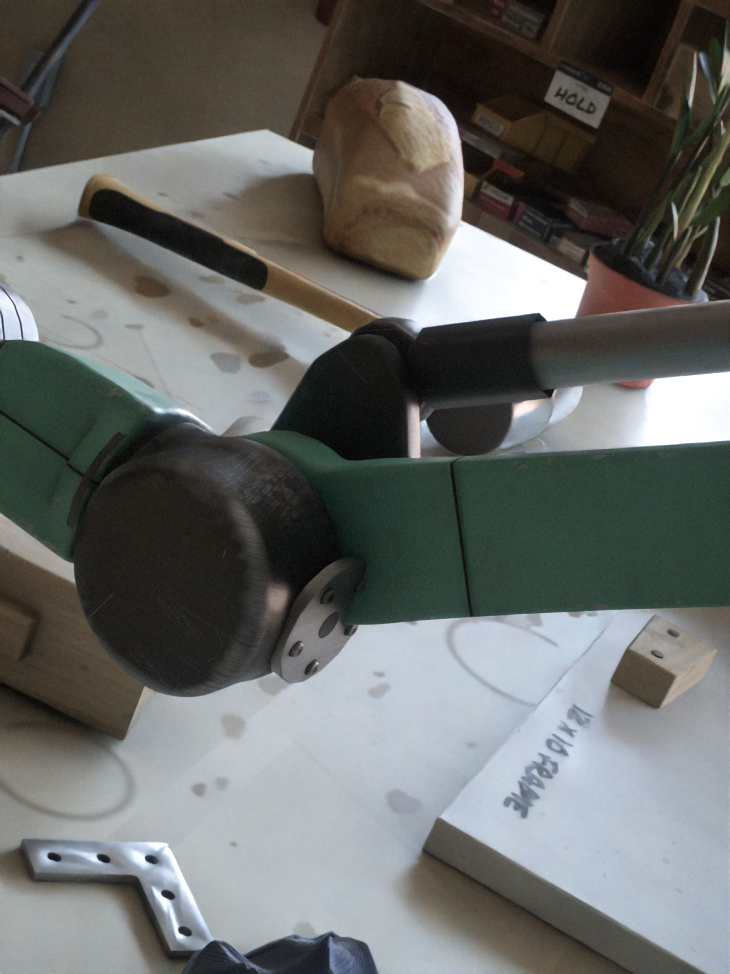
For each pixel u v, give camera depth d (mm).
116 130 3490
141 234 1265
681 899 739
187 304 1217
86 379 383
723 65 1310
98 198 1271
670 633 915
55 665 722
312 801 746
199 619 357
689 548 323
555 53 2577
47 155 3560
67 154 3545
